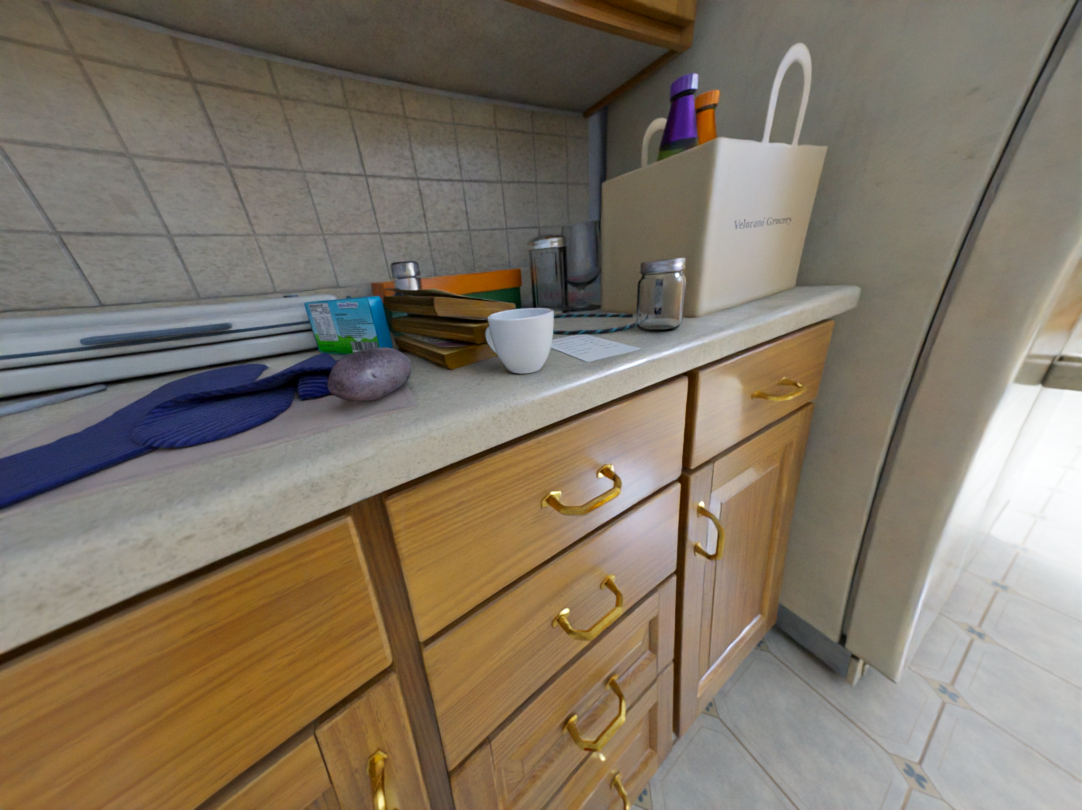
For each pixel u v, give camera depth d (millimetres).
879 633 708
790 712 765
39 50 500
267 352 483
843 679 813
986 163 482
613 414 344
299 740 249
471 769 352
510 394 263
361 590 242
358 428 231
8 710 170
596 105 884
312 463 197
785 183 501
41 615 156
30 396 407
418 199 756
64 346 397
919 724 752
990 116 475
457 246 825
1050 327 545
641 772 583
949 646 871
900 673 711
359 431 227
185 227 589
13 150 505
